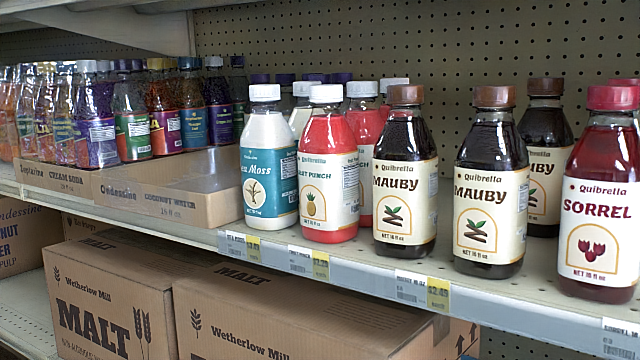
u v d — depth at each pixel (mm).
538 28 899
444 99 1023
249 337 801
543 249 645
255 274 911
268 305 796
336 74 1018
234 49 1325
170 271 998
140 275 985
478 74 975
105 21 1222
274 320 761
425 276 574
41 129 1037
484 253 557
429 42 1019
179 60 1105
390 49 1071
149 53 1526
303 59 1204
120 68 998
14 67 1266
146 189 831
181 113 1106
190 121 1109
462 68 990
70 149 1001
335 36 1142
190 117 1107
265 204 738
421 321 730
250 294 835
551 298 518
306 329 726
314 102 669
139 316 971
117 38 1249
